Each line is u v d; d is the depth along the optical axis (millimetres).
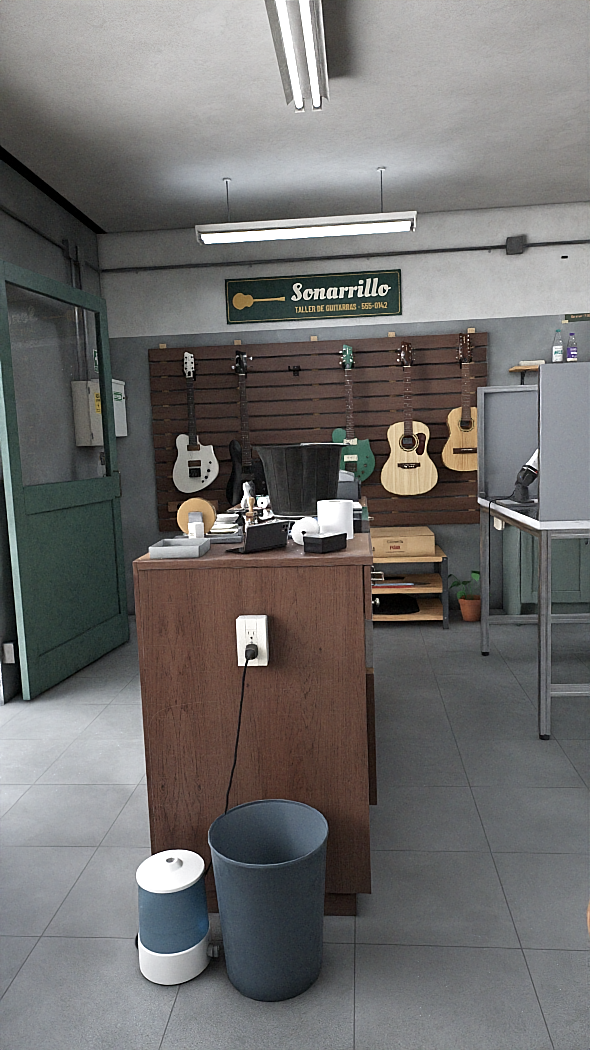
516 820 2283
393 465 4768
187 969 1646
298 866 1540
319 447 2468
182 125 3309
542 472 2718
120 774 2704
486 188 4308
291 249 4830
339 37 2639
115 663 4093
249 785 1824
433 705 3275
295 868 1536
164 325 4966
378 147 3639
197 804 1843
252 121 3293
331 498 2574
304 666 1772
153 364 4970
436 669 3777
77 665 3937
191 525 1944
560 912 1844
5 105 3067
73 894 1992
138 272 4936
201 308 4930
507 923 1809
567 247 4681
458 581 4689
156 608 1785
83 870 2102
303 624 1758
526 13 2540
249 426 4968
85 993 1632
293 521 2347
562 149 3765
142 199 4273
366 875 1828
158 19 2490
